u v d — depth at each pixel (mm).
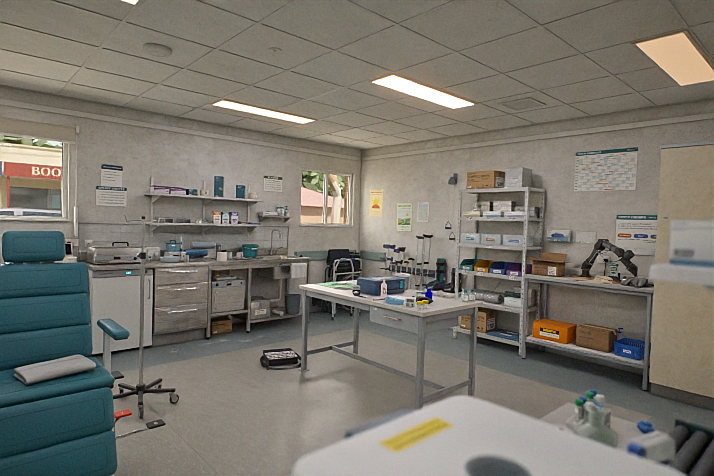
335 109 4761
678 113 4130
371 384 3853
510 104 4311
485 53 3086
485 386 3889
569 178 4863
